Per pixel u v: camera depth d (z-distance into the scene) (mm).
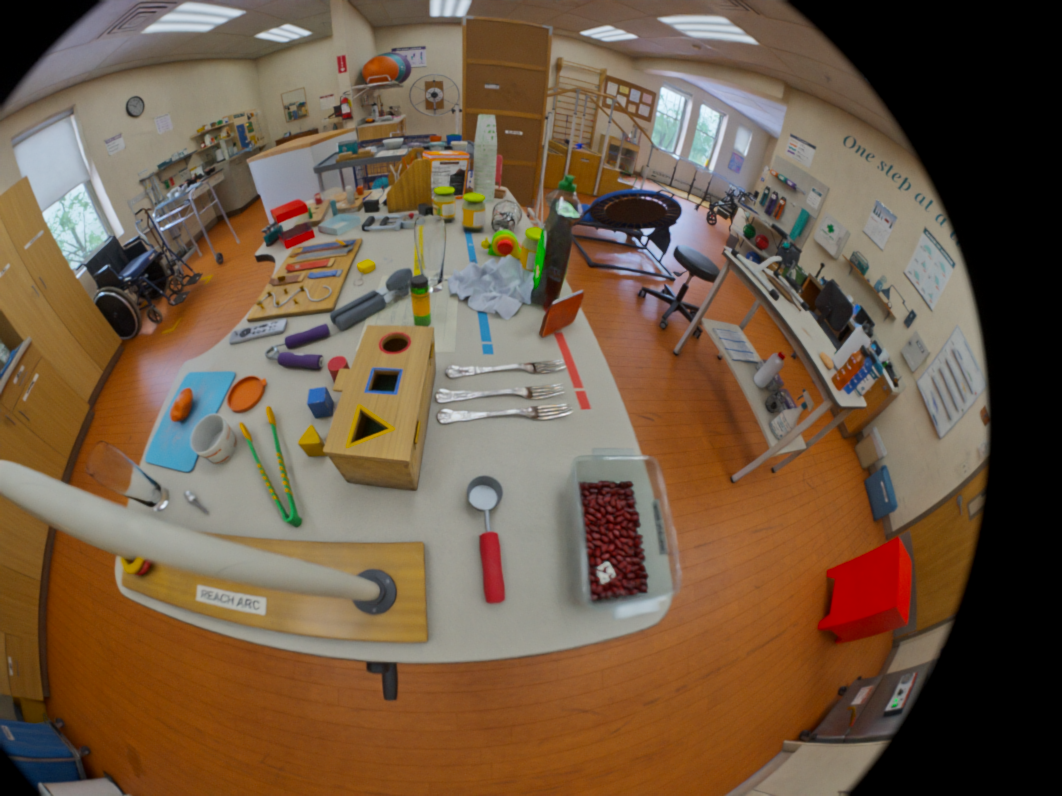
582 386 500
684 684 708
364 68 2011
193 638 829
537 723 723
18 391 666
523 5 1363
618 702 726
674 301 1706
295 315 612
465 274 664
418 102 3795
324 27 1833
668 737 591
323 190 1199
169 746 497
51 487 69
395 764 646
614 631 303
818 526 920
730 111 2414
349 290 655
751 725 474
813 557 837
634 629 300
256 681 779
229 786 467
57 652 508
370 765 638
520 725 725
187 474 421
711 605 863
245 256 2390
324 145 1685
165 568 319
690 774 441
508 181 2021
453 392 491
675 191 4344
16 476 54
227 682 755
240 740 621
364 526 386
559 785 561
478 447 444
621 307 1810
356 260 731
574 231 2440
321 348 557
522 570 354
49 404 959
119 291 1491
